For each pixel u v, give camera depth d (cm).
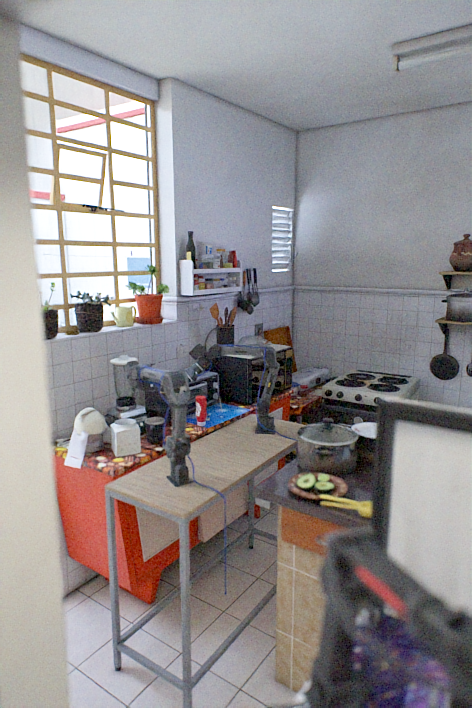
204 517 261.9
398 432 127.9
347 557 80.7
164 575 271.0
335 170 380.3
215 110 309.5
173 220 290.8
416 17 208.6
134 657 200.7
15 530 91.9
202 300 317.8
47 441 95.3
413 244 355.6
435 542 127.3
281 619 197.1
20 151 84.5
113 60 252.5
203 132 302.6
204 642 224.4
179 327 303.6
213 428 260.8
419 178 346.3
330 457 194.8
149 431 235.7
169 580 266.8
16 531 92.1
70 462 220.3
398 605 74.9
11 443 89.2
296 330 421.6
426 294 354.3
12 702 95.8
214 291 312.0
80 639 226.6
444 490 124.2
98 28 217.7
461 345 347.1
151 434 229.4
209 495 185.1
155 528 235.0
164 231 296.2
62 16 207.3
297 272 413.0
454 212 336.9
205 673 194.3
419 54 235.0
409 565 132.6
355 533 86.6
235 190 335.8
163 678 192.2
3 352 86.0
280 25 214.7
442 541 126.9
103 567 234.2
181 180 291.5
